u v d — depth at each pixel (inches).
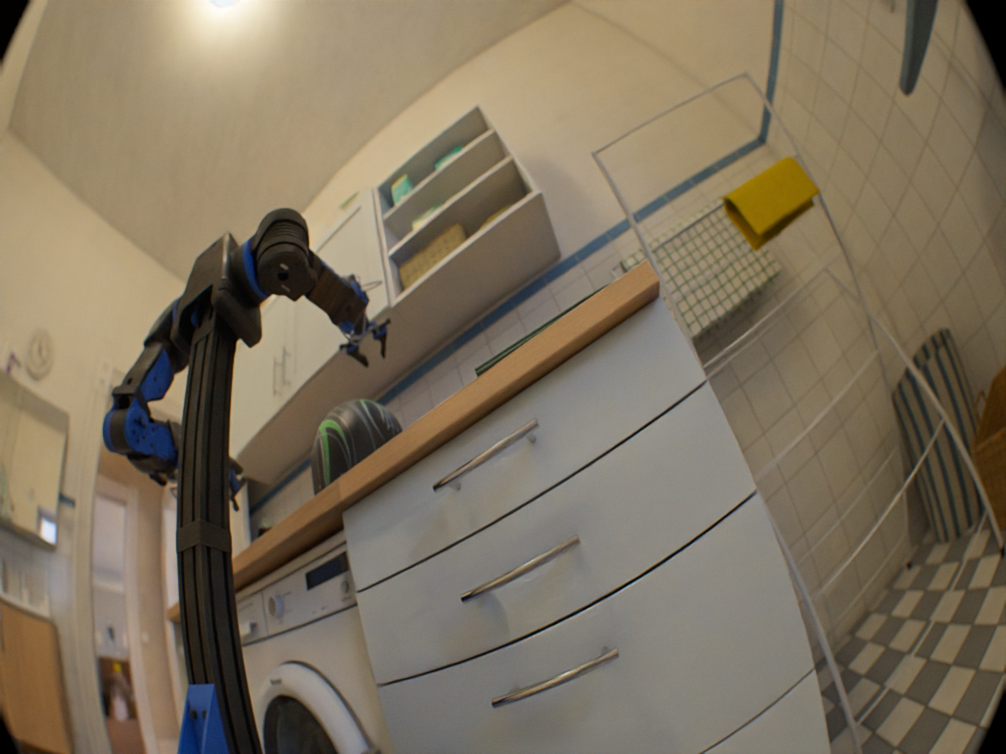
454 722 15.73
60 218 34.03
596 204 53.13
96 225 50.12
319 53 66.77
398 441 21.09
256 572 26.54
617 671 13.72
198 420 14.62
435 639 17.61
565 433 18.15
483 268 48.58
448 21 74.49
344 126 85.51
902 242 20.84
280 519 62.57
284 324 57.88
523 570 15.33
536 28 78.85
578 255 51.33
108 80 30.43
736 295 35.39
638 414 16.86
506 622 16.49
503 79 75.08
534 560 15.29
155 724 54.18
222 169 73.71
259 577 27.92
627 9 58.61
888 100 14.22
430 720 16.21
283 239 18.41
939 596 9.44
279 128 75.85
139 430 13.47
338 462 28.20
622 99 57.97
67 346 38.20
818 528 28.00
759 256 35.03
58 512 27.60
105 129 38.21
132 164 51.97
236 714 9.54
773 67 31.69
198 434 13.96
